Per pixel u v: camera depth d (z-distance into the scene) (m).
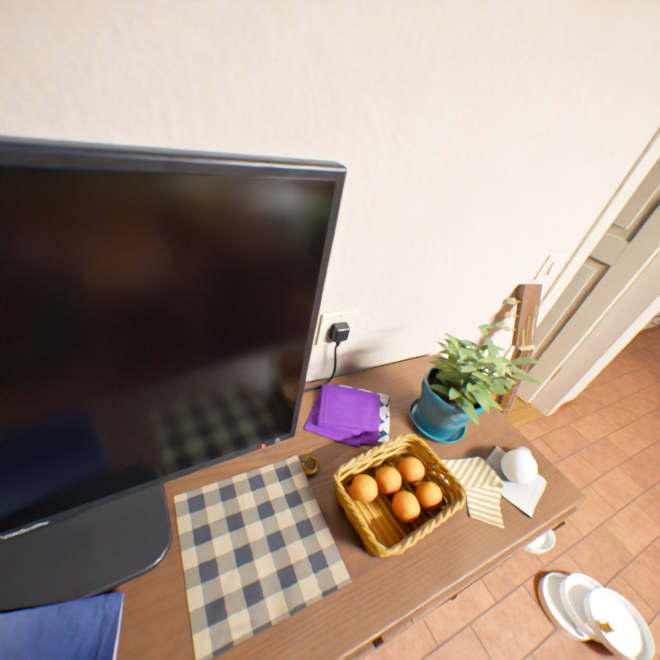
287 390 0.475
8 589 0.396
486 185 0.645
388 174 0.538
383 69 0.437
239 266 0.316
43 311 0.258
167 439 0.418
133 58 0.332
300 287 0.368
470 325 0.962
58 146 0.207
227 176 0.262
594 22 0.526
